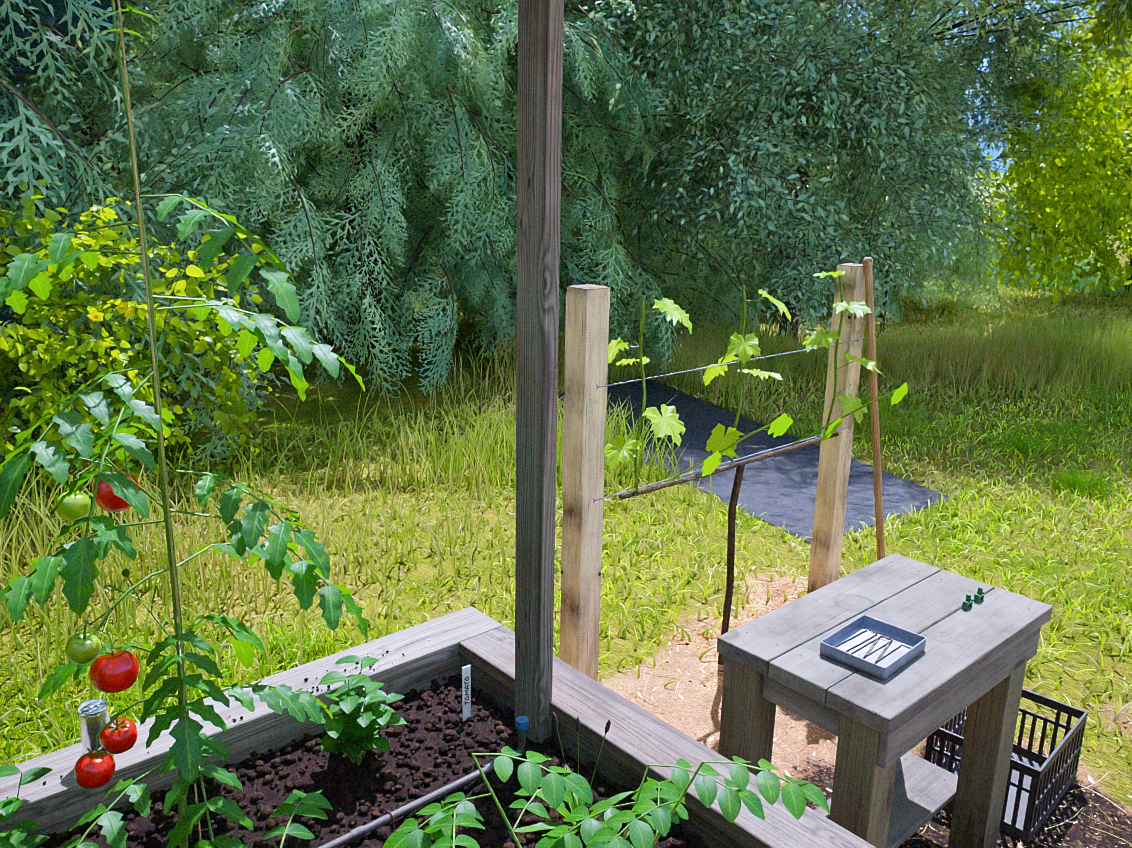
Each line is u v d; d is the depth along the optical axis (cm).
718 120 891.8
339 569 390.0
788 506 495.4
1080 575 411.3
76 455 124.9
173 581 148.5
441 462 532.4
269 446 570.5
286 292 123.3
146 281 133.8
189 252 462.2
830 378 353.8
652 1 760.0
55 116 682.9
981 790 230.1
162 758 180.1
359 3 635.2
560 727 200.7
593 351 256.9
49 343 431.3
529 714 201.6
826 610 216.2
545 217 172.1
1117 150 1006.5
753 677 200.0
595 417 262.8
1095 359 841.5
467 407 693.9
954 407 709.0
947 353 857.3
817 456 587.0
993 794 229.0
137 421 448.7
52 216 457.7
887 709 175.9
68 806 171.0
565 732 199.6
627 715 195.4
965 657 195.9
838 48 836.6
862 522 465.9
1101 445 619.9
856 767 183.2
